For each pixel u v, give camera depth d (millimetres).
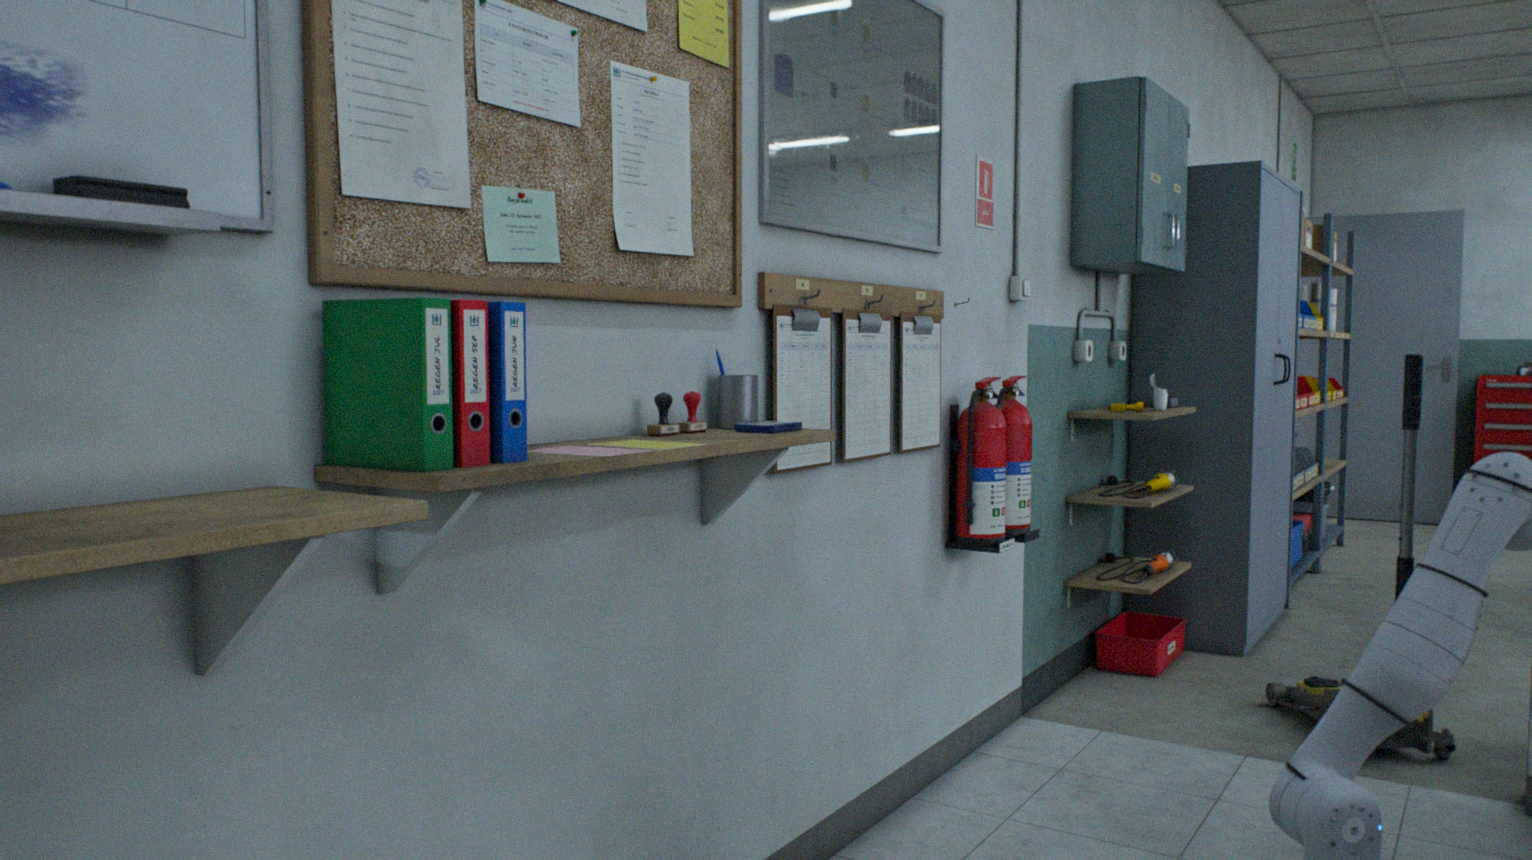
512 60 1670
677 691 2088
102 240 1209
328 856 1474
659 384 2009
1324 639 4577
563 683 1833
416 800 1591
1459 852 2633
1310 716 3533
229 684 1350
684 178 2024
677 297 2009
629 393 1942
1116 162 3728
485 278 1633
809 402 2392
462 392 1394
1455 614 1316
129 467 1242
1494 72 6872
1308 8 5596
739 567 2242
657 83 1951
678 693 2091
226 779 1351
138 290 1243
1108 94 3729
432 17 1546
